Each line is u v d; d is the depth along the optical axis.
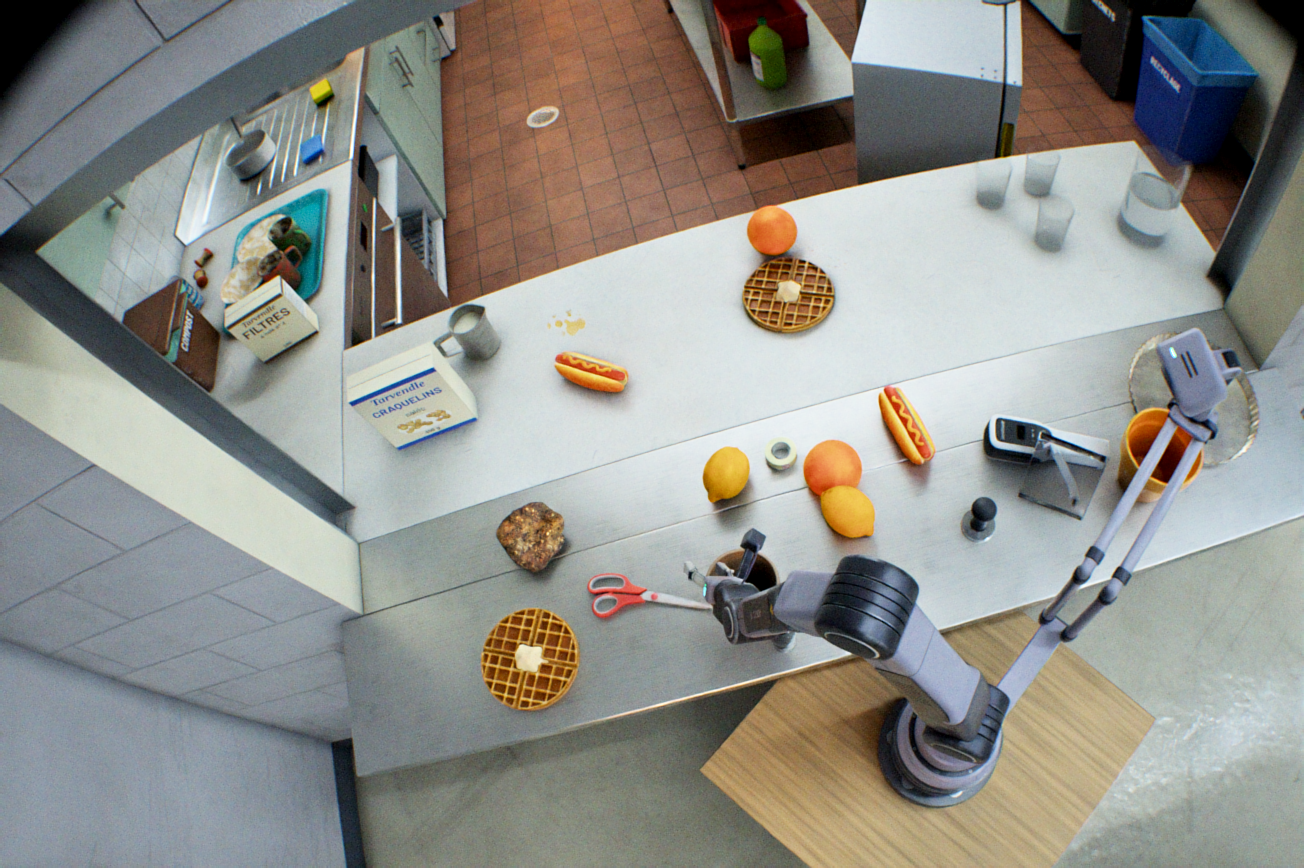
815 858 1.304
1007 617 1.361
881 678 1.376
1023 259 1.415
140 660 1.413
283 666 1.620
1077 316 1.354
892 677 0.818
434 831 2.256
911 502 1.311
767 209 1.448
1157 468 1.225
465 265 2.930
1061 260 1.398
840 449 1.296
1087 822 1.899
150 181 1.845
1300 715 1.826
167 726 1.613
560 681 1.326
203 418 1.153
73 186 0.653
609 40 3.270
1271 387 1.228
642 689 1.306
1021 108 2.677
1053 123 2.626
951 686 0.844
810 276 1.478
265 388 1.711
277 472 1.354
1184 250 1.352
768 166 2.791
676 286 1.547
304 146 2.005
